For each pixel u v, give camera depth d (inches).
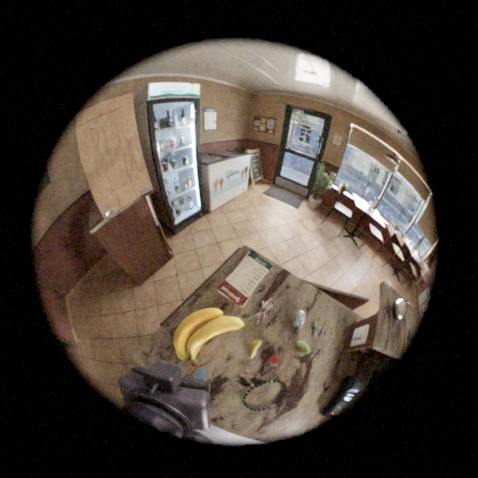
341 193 85.52
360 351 9.48
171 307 46.94
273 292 17.91
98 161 18.19
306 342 12.74
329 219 94.22
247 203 98.07
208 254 65.93
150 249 48.65
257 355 12.09
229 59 18.00
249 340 13.44
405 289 43.38
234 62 20.82
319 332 13.45
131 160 26.49
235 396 8.16
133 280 52.28
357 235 84.33
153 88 17.53
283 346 12.72
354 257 68.22
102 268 52.88
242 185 98.21
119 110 14.03
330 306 15.94
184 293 51.73
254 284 18.17
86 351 18.90
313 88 31.89
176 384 2.73
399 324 5.01
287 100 61.01
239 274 19.14
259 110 80.73
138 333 36.61
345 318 14.18
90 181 18.65
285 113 71.85
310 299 17.00
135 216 36.65
